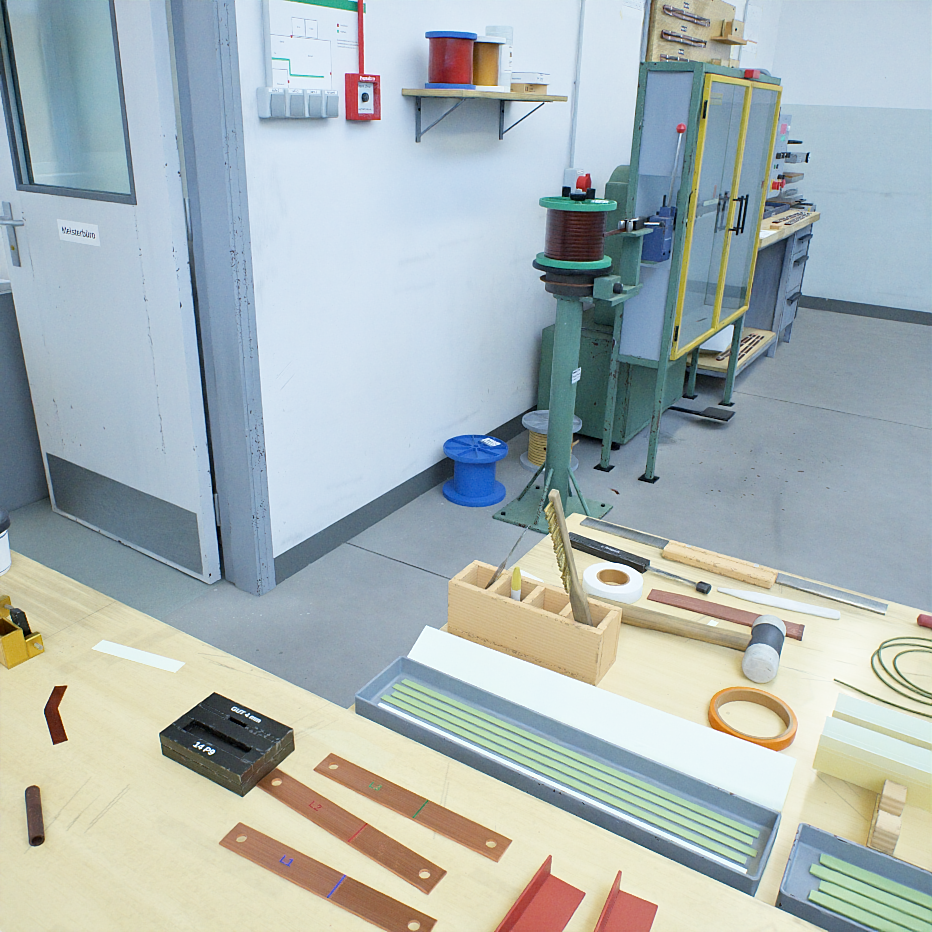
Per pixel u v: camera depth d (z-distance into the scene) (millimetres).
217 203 2112
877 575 2786
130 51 2044
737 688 932
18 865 646
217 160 2064
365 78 2373
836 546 2967
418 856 665
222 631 2390
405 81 2585
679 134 2895
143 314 2352
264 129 2145
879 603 1123
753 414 4246
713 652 1018
